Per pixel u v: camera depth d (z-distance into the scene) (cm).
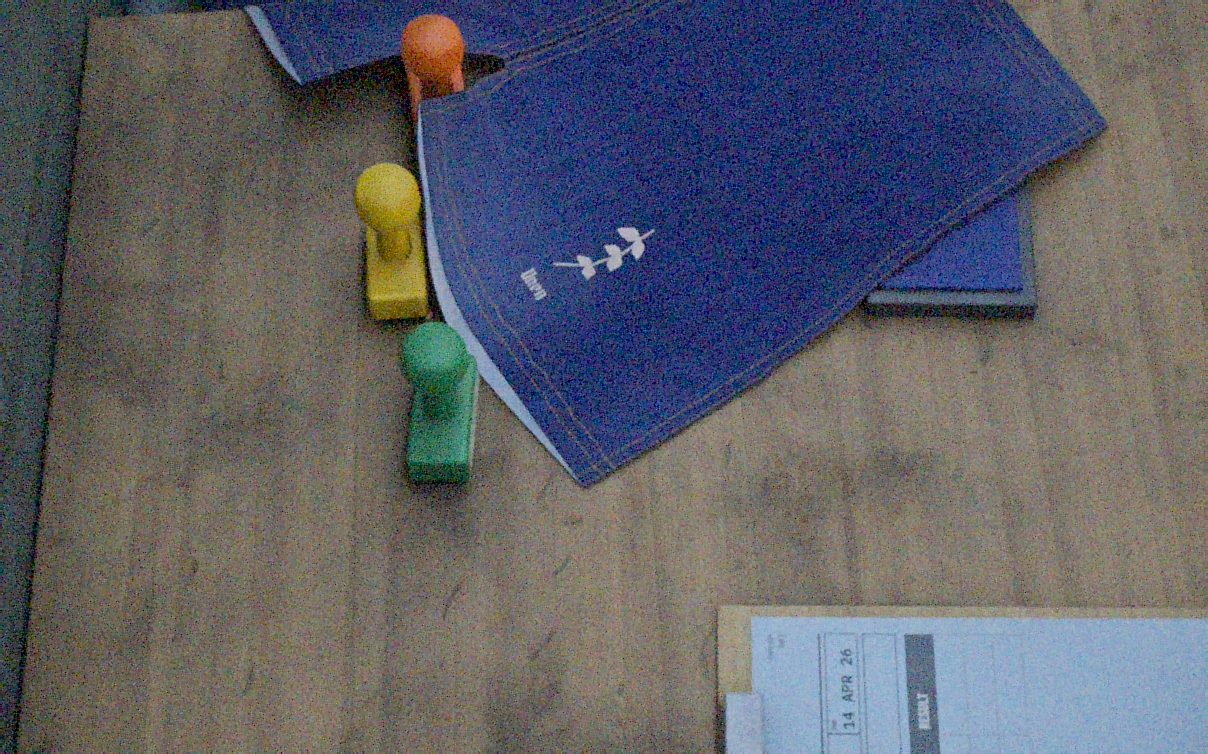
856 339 103.2
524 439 100.6
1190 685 93.2
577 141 109.3
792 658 94.2
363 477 99.7
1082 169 108.2
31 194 101.7
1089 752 91.7
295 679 94.4
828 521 98.1
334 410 101.6
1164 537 97.3
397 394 102.0
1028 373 102.0
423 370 94.6
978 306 102.8
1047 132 107.7
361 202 99.6
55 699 94.1
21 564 96.4
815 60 111.5
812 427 100.7
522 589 96.5
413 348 95.0
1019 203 105.7
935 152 106.5
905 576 96.5
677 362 102.3
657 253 105.6
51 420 101.6
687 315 103.7
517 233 106.2
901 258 103.2
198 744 92.9
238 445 100.7
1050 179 107.9
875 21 112.7
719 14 113.2
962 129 107.3
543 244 106.0
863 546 97.4
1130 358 102.3
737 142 109.1
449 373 94.9
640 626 95.5
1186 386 101.5
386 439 100.7
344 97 111.4
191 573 97.2
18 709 94.6
